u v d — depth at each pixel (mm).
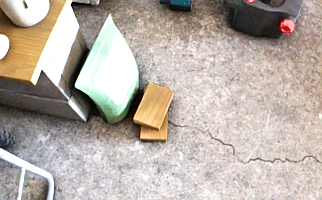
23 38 474
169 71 928
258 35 1025
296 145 880
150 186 788
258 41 1015
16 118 814
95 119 842
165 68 930
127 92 768
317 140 895
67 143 806
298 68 992
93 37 947
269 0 896
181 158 827
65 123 827
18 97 680
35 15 466
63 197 748
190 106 890
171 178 803
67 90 636
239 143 863
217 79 936
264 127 891
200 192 797
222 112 894
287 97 941
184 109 884
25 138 795
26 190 741
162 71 925
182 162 823
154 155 822
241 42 1003
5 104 797
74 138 814
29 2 422
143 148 826
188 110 885
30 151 783
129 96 801
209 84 926
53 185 743
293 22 870
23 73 449
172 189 792
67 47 589
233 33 1015
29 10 443
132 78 771
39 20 486
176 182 800
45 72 502
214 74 942
